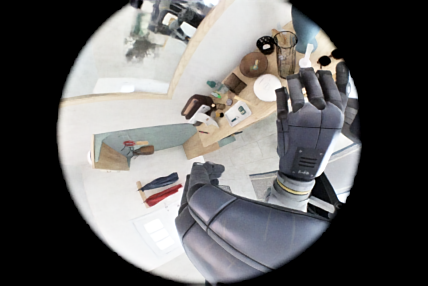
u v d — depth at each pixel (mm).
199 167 64
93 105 180
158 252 508
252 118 397
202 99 509
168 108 548
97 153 289
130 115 408
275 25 143
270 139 956
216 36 208
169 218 1060
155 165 1418
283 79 247
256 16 122
